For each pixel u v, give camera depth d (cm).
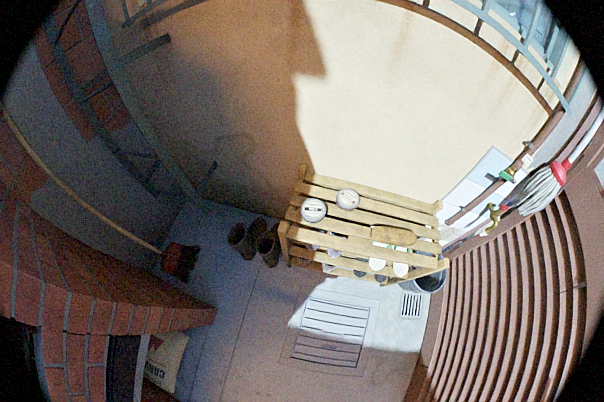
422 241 52.0
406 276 65.2
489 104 22.6
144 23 19.5
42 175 16.8
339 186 61.7
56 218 25.6
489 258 51.4
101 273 31.9
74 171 32.5
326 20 22.6
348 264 68.3
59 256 16.5
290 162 64.3
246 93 42.6
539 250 23.9
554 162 14.9
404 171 52.3
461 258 71.2
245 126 53.6
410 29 18.8
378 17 19.1
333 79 34.6
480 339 36.3
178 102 47.7
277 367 69.2
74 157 31.1
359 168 57.7
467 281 60.4
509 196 38.7
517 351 15.5
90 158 39.4
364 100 37.1
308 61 31.9
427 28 17.0
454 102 27.7
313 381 65.3
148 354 48.1
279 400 58.7
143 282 55.1
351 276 84.7
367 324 80.8
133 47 25.8
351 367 69.0
